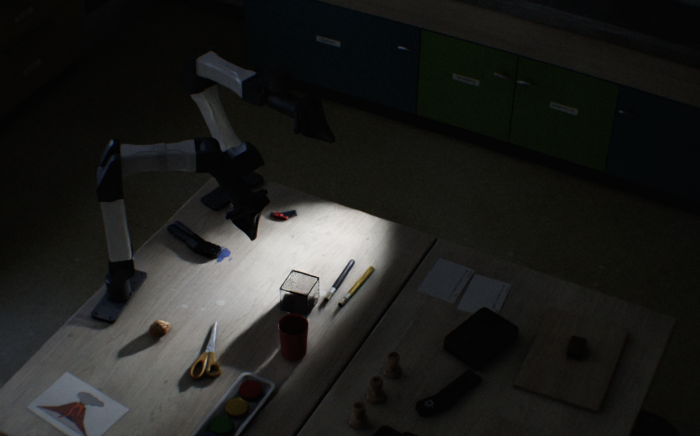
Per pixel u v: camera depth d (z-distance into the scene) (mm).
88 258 3887
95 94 4713
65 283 3783
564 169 4304
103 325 2783
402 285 2921
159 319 2804
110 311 2808
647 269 3874
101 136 4468
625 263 3898
